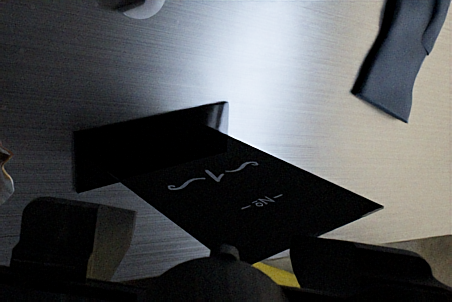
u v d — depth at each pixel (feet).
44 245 0.684
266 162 1.395
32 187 1.332
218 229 1.066
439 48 2.272
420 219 2.510
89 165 1.397
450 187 2.609
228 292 0.517
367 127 2.102
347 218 1.120
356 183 2.144
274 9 1.672
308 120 1.887
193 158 1.412
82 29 1.314
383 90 2.051
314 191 1.238
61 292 0.652
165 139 1.523
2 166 1.205
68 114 1.344
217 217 1.113
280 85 1.765
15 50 1.230
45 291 0.624
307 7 1.756
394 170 2.285
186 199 1.187
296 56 1.778
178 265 0.597
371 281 0.632
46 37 1.266
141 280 5.370
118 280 1.556
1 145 1.196
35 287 0.651
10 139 1.271
